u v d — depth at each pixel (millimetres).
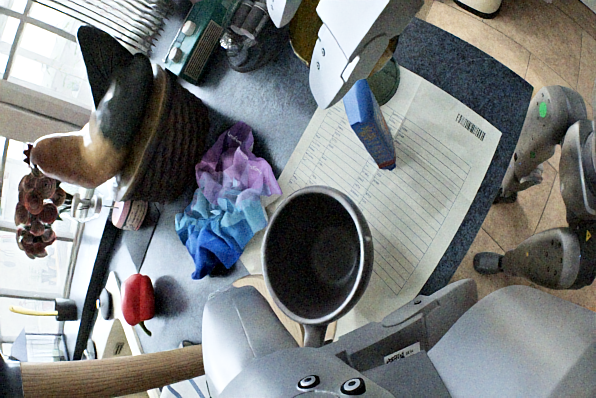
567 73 399
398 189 243
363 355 88
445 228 205
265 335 96
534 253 278
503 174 165
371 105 167
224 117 436
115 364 178
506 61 652
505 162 163
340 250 273
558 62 431
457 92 201
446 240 203
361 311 253
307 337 216
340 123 296
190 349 240
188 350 237
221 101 447
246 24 350
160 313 492
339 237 275
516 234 631
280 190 328
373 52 90
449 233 201
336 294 254
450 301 91
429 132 223
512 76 152
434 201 215
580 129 137
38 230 481
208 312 122
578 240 162
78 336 779
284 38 344
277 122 360
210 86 476
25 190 445
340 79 107
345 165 287
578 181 149
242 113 409
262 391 54
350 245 266
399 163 244
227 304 123
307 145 324
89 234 736
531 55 546
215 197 410
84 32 286
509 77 155
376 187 260
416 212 227
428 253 214
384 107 259
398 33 82
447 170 208
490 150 175
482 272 713
